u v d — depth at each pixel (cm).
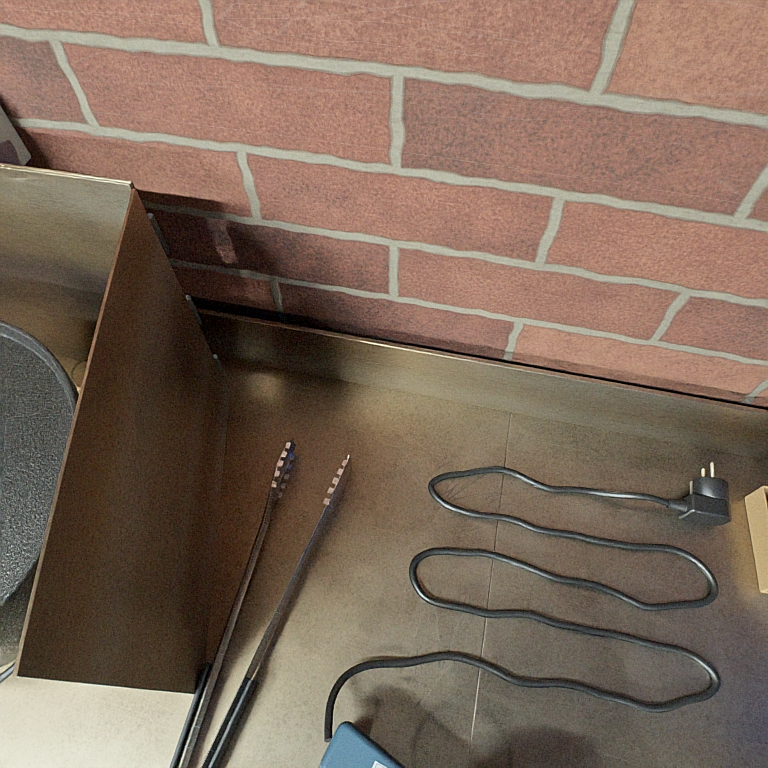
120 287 37.4
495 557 56.0
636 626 53.2
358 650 52.4
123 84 41.2
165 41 37.5
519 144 38.6
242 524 58.4
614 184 39.6
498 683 50.9
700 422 58.1
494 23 32.2
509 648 52.4
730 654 51.8
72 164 49.4
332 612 54.1
